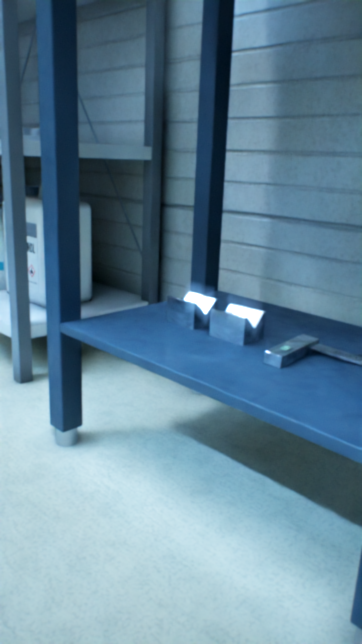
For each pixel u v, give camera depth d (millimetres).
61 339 828
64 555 650
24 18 1507
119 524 709
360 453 490
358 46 905
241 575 629
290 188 1048
